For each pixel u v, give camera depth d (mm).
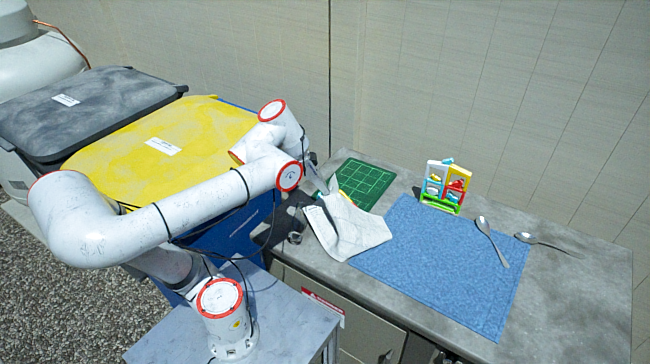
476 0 1127
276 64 1741
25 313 1985
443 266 1101
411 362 1125
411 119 1496
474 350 910
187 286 944
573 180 1267
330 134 1801
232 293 930
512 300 1010
